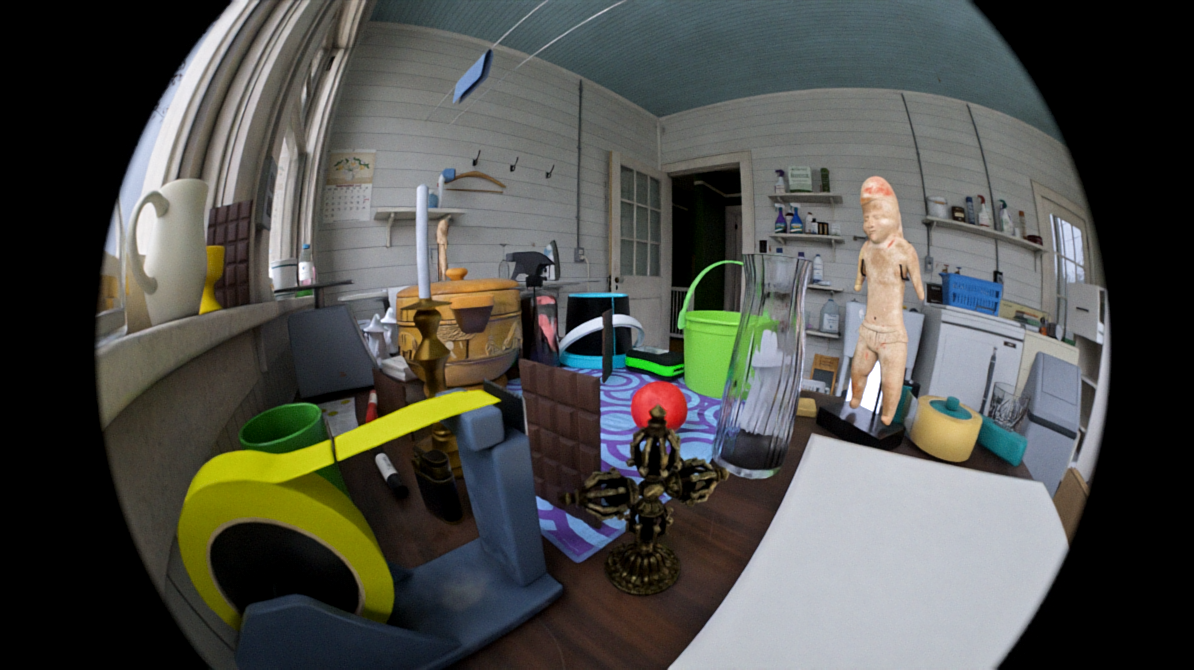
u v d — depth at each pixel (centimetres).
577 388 19.5
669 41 150.4
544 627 12.8
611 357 59.1
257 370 31.0
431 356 25.7
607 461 30.8
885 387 26.9
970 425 17.8
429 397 27.2
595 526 21.0
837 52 107.5
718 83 198.6
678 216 567.5
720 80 193.3
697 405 44.7
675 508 23.6
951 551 8.8
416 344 39.0
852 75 125.0
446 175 145.4
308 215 88.6
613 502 15.2
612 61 182.0
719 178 435.4
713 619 11.6
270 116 19.1
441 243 136.0
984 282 82.7
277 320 43.1
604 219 257.3
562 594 15.3
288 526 6.0
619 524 21.8
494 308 41.9
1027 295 68.8
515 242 203.3
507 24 126.6
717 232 446.8
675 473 16.1
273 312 29.7
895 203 23.5
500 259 197.9
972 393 87.6
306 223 88.6
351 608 7.5
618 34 146.5
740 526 20.6
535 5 111.0
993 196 77.8
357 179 120.6
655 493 15.7
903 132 125.7
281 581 5.2
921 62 63.0
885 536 13.6
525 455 13.4
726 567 16.8
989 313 83.1
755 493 24.4
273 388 38.7
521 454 13.2
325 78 67.7
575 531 21.0
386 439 9.5
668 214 310.0
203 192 6.6
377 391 37.0
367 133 116.0
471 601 12.8
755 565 14.8
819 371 217.3
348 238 126.5
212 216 12.5
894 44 65.7
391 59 105.5
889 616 7.5
